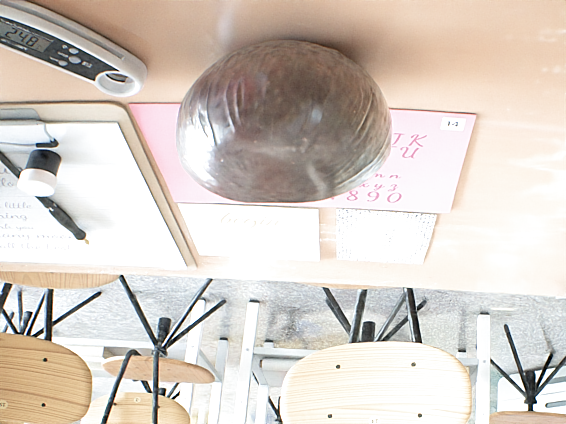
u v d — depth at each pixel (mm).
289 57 375
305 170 386
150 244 734
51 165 540
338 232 703
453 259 761
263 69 371
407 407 1422
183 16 394
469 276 807
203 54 433
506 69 440
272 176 387
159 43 420
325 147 382
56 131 513
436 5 382
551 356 3590
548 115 489
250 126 370
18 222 680
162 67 446
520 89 460
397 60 437
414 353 1439
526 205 630
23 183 531
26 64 435
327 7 387
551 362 3811
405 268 792
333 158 388
